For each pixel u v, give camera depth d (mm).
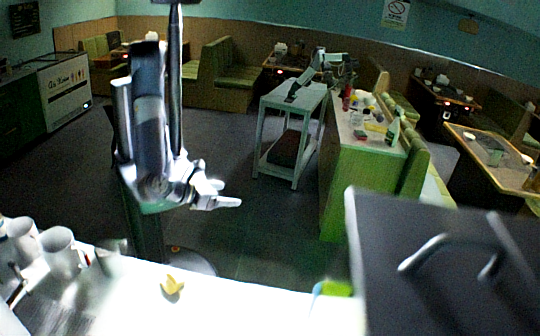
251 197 2700
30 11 3000
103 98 4458
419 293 225
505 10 2873
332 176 2067
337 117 2239
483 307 211
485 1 2890
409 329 196
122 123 1131
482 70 4512
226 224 2373
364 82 4471
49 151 2994
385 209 321
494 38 4189
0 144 2490
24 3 2856
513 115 3874
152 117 721
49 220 2133
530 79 4368
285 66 3922
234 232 2307
